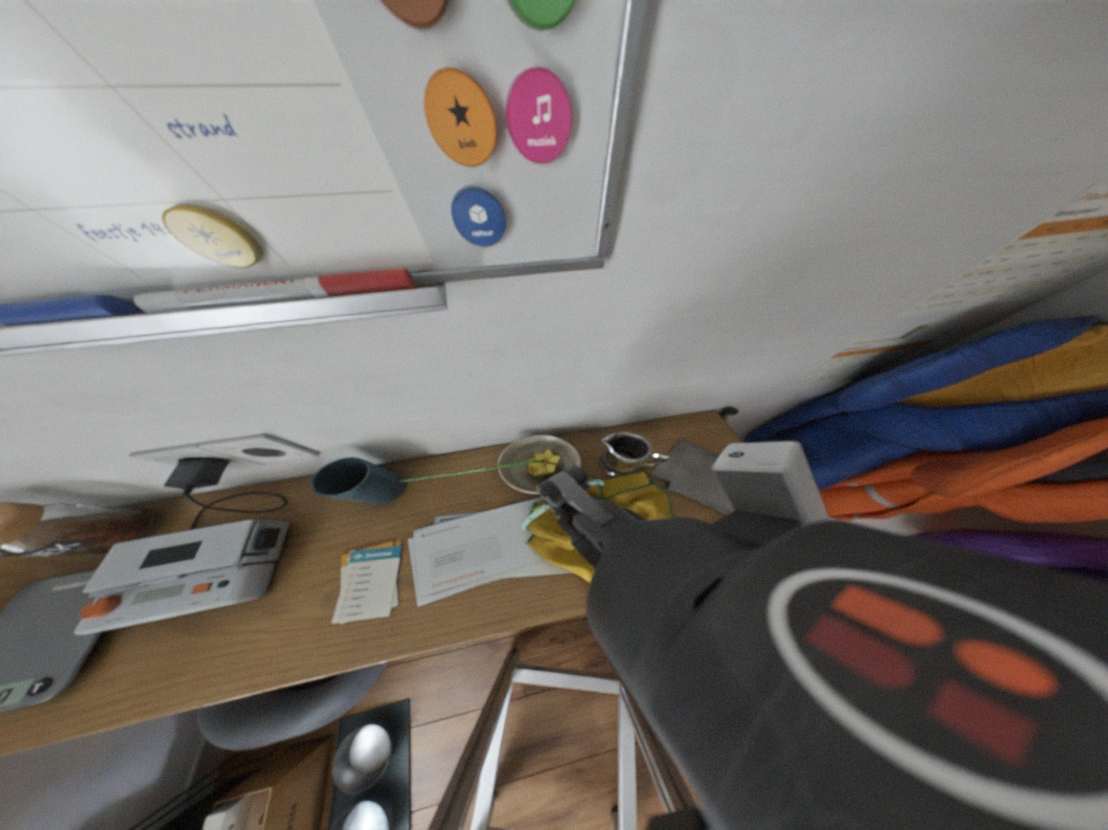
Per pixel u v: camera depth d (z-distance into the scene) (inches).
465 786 15.65
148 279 5.54
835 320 12.58
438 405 12.75
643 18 3.76
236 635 12.31
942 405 15.93
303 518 15.58
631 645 2.69
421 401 12.17
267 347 8.01
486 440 17.81
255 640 12.20
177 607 11.56
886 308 12.47
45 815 20.02
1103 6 4.82
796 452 3.68
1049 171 7.62
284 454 13.91
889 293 11.46
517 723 30.98
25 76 3.33
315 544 14.71
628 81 4.26
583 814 27.13
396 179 4.87
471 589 13.39
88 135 3.81
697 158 5.74
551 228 6.14
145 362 7.69
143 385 8.41
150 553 12.48
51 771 20.68
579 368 12.16
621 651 2.81
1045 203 8.64
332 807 27.30
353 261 5.97
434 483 16.90
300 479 17.10
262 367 8.66
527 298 8.18
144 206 4.56
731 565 2.74
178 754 26.81
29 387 7.71
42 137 3.75
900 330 14.75
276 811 23.77
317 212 5.07
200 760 27.80
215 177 4.41
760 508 4.05
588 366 12.16
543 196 5.54
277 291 5.52
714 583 2.61
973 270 11.08
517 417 15.54
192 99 3.71
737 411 20.28
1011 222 9.10
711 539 3.28
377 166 4.66
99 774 22.52
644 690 2.45
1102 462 12.25
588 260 6.94
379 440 14.88
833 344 14.75
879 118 5.71
